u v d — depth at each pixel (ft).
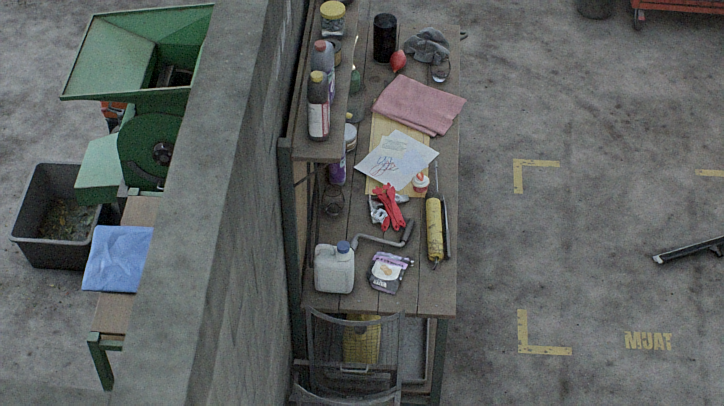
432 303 12.252
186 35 14.074
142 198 11.486
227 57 8.962
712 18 20.022
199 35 14.062
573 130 17.922
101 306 10.514
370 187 13.452
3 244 16.263
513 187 17.045
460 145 17.681
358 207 13.242
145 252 10.878
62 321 15.287
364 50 15.253
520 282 15.764
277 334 11.396
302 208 12.214
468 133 17.870
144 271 7.391
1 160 17.490
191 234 7.621
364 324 11.459
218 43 9.094
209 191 7.899
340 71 11.356
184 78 14.475
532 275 15.850
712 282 15.732
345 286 12.210
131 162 14.087
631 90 18.606
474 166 17.358
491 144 17.696
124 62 13.751
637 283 15.734
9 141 17.793
